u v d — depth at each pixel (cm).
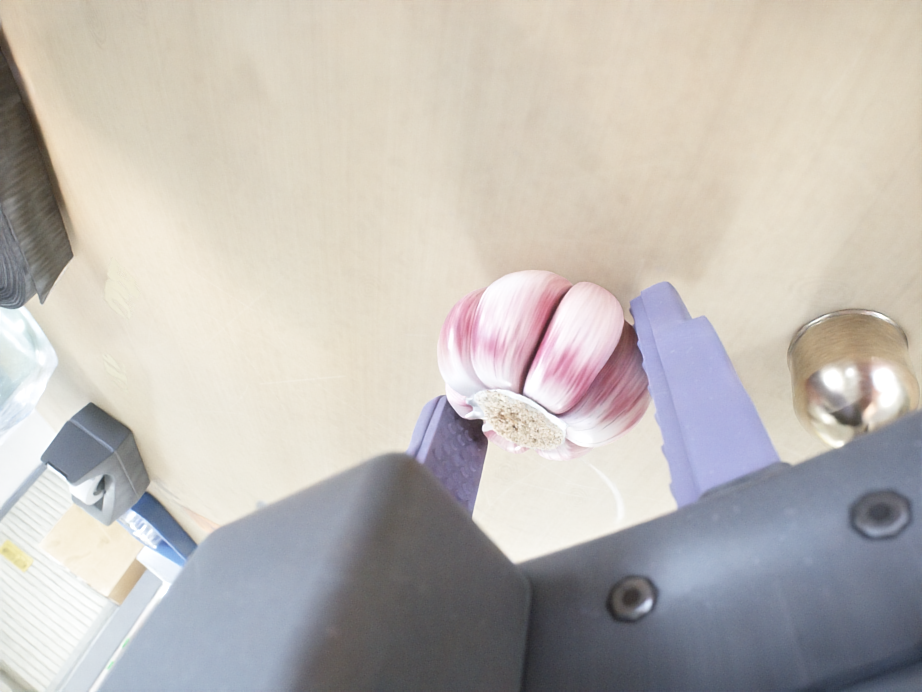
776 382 13.2
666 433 7.5
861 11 7.0
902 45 7.1
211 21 11.9
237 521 5.0
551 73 10.1
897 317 10.5
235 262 18.6
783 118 8.9
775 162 9.5
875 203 9.1
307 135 13.4
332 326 19.0
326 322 19.0
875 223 9.4
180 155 15.7
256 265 18.2
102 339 29.3
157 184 17.2
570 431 11.5
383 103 12.0
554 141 11.1
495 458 21.0
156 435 38.2
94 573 271.6
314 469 29.4
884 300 10.3
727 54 8.5
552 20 9.3
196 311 22.2
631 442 17.2
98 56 13.9
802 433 14.0
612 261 12.7
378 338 18.4
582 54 9.6
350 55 11.4
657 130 10.1
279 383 23.7
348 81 11.9
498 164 12.0
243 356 23.3
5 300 22.1
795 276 10.9
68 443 36.7
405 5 10.1
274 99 13.0
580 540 23.4
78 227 21.4
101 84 14.7
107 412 40.1
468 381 12.0
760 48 8.2
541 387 10.7
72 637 400.3
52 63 14.8
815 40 7.7
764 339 12.4
